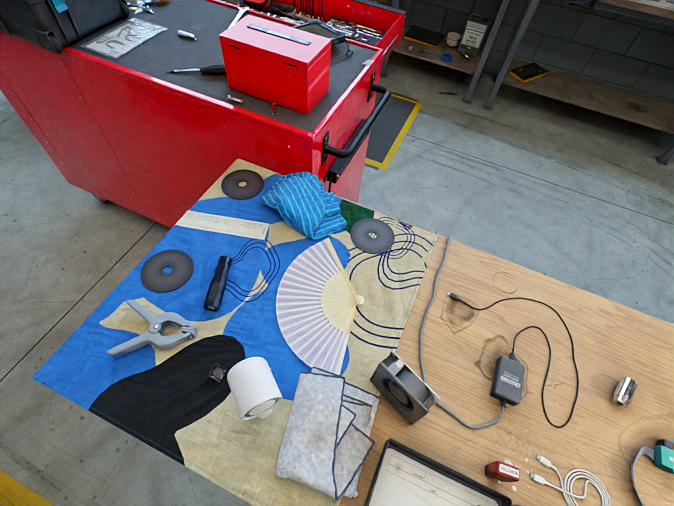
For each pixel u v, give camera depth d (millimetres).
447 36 3231
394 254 985
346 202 1079
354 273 942
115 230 2056
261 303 875
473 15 3034
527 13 2426
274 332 837
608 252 2226
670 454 732
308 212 980
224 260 898
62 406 1536
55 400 1547
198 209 1024
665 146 2884
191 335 808
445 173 2520
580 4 2210
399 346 841
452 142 2718
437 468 703
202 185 1462
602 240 2277
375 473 681
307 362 799
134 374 763
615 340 889
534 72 2886
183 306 857
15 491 1364
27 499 1353
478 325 885
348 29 1740
